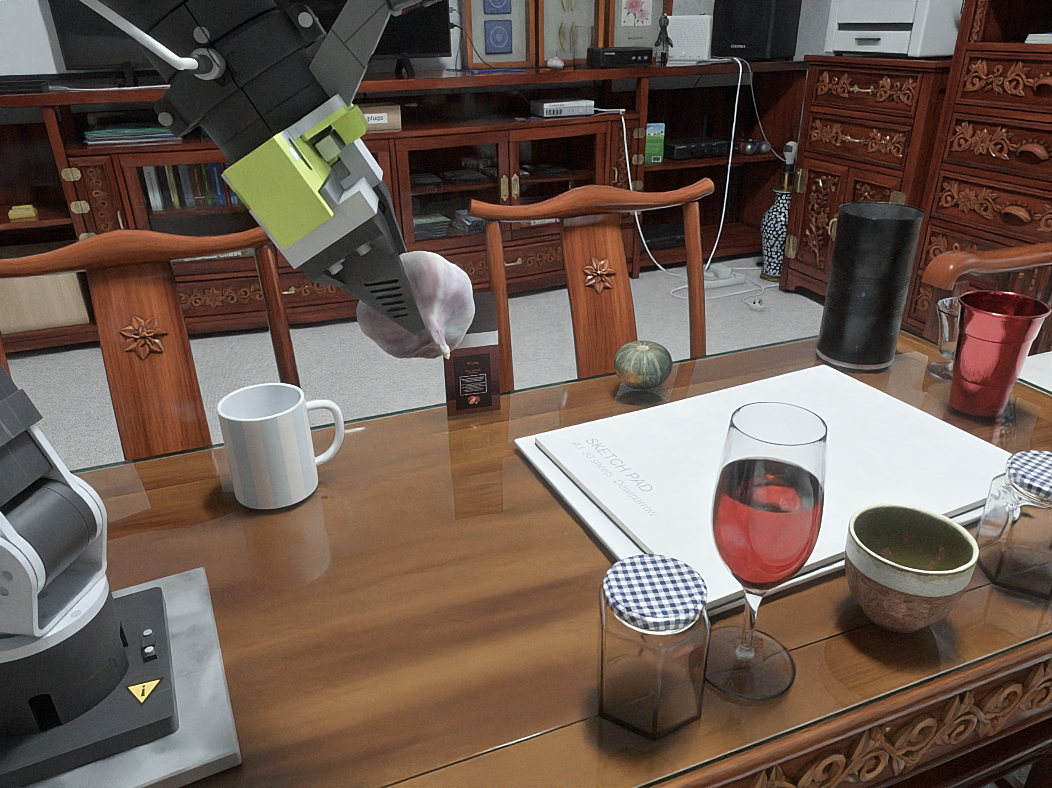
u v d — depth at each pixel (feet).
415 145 8.500
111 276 3.019
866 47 8.000
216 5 0.980
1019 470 1.999
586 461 2.599
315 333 8.884
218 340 8.739
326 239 1.002
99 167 7.735
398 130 8.471
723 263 11.101
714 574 2.064
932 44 7.456
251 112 1.030
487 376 2.995
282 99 1.035
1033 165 6.604
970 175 7.184
